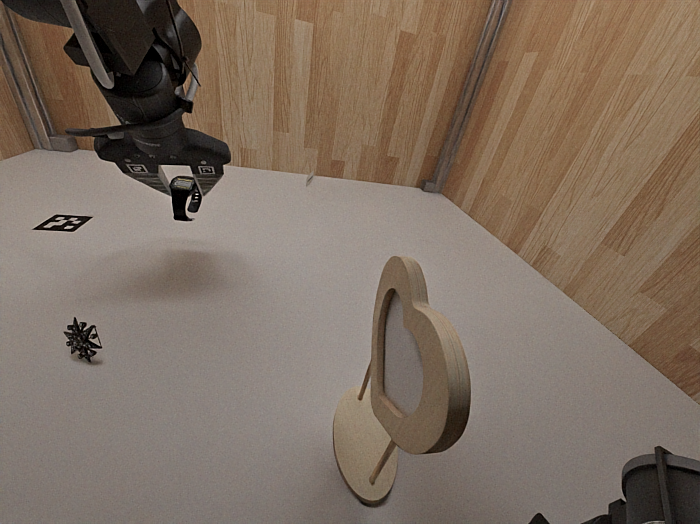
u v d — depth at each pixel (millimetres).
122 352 290
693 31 393
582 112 549
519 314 481
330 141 878
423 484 240
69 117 701
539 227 636
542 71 638
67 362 269
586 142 540
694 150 392
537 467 269
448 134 935
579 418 325
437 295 483
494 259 647
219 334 332
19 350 269
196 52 268
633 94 466
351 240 594
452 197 967
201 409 258
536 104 652
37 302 320
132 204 550
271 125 816
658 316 427
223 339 327
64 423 227
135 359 286
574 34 566
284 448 244
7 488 188
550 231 610
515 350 404
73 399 243
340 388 303
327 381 307
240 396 275
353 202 786
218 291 392
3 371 250
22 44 600
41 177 574
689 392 389
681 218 404
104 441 223
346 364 330
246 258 470
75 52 189
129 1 184
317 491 223
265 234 548
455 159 957
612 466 283
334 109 827
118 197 563
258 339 337
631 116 468
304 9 681
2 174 554
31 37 603
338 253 539
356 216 706
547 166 621
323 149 887
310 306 402
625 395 368
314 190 809
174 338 316
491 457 270
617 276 483
